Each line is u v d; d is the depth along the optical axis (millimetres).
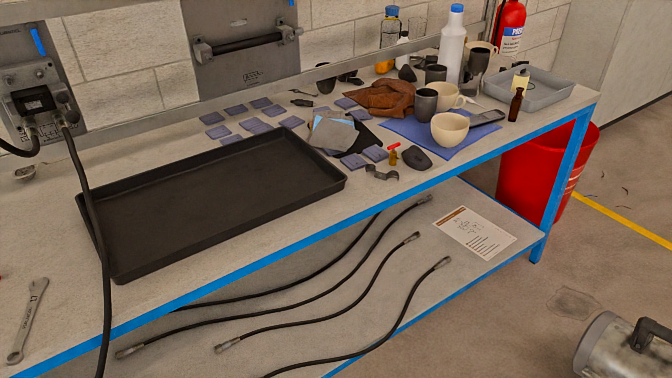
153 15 1447
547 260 2204
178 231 1120
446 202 2232
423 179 1312
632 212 2471
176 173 1301
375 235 2056
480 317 1952
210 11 1253
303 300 1777
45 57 1089
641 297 2032
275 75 1465
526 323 1928
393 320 1702
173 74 1572
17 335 894
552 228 2378
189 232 1117
